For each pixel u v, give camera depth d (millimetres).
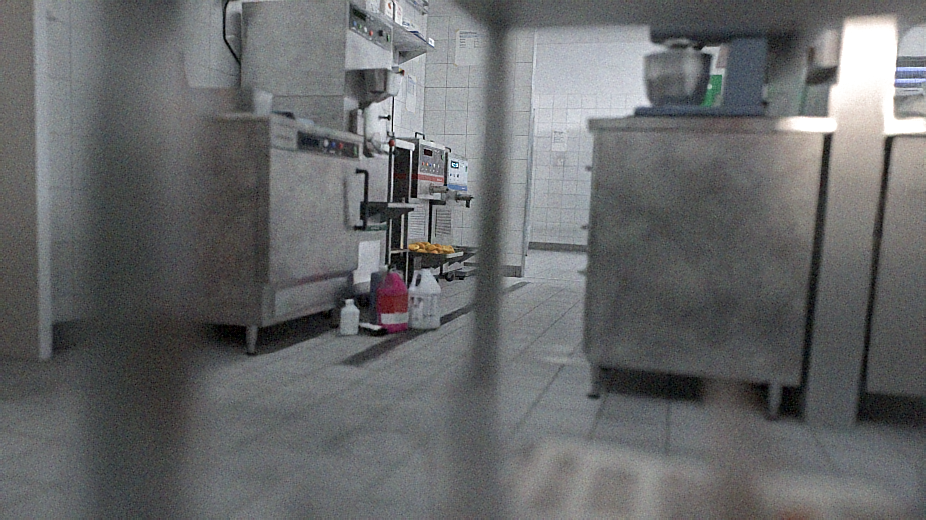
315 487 253
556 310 4115
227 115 2524
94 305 331
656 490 709
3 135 2366
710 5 815
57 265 2557
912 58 4857
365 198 3155
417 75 5829
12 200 2378
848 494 720
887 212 1963
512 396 2223
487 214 975
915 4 776
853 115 1927
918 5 780
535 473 737
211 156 2564
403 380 2360
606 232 2169
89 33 319
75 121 2586
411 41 5063
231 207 2557
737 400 400
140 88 313
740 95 2165
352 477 1522
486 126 965
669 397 2296
